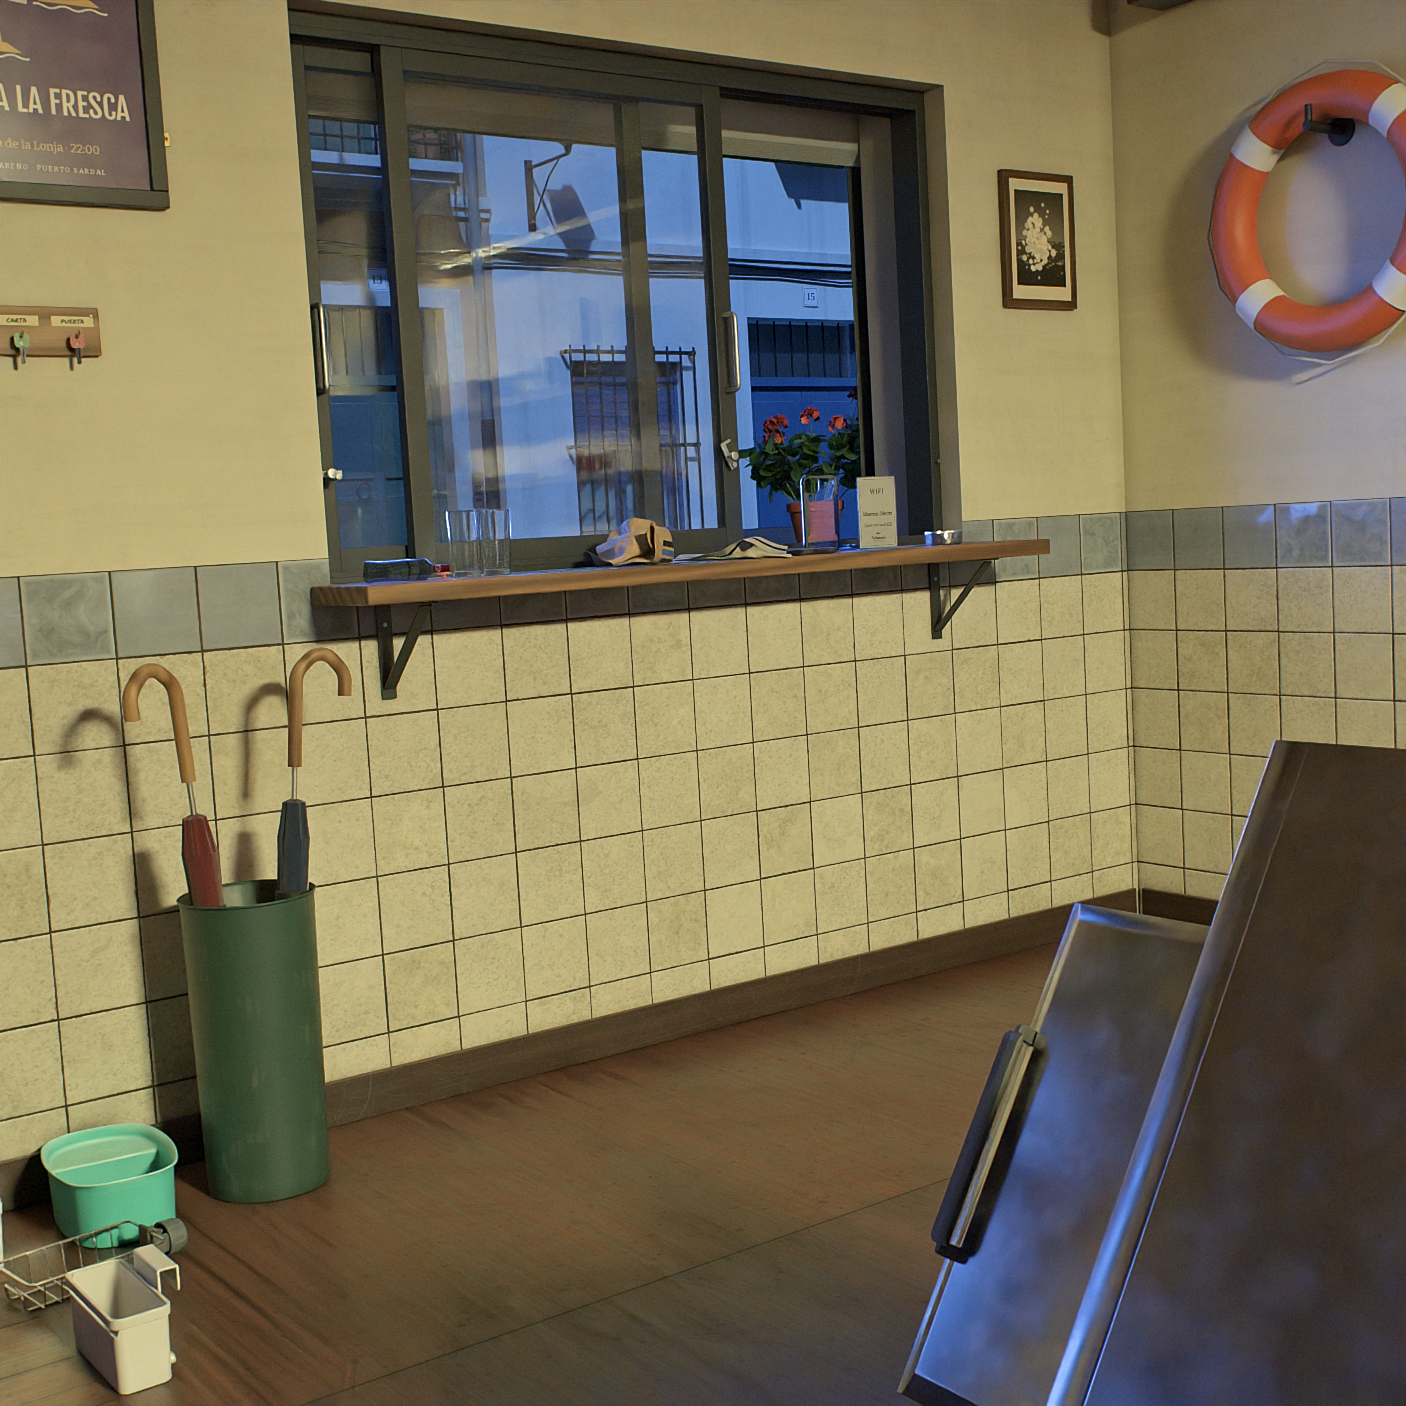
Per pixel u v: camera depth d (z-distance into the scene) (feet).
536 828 11.688
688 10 12.127
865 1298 8.077
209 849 9.569
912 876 13.660
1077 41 14.342
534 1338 7.859
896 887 13.569
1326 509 13.347
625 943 12.136
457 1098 11.320
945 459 13.897
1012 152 13.969
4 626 9.676
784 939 12.948
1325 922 4.296
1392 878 4.220
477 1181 9.830
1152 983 6.467
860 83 13.327
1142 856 15.120
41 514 9.766
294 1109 9.713
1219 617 14.234
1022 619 14.244
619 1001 12.127
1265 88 13.415
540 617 11.640
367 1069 11.048
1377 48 12.646
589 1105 11.034
